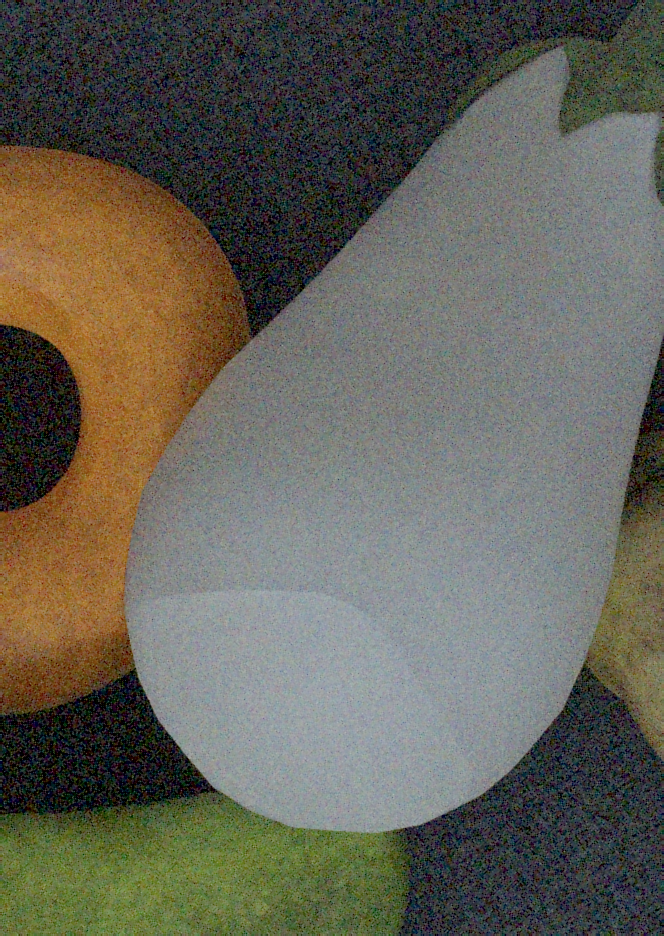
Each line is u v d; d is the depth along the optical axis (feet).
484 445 1.271
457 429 1.270
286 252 1.600
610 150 1.434
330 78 1.628
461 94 1.506
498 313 1.331
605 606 1.424
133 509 1.431
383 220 1.416
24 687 1.433
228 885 1.340
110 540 1.427
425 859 1.508
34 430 1.571
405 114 1.623
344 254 1.410
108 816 1.364
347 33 1.636
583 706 1.531
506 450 1.277
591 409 1.340
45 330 1.488
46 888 1.322
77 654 1.429
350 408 1.270
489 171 1.415
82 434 1.473
